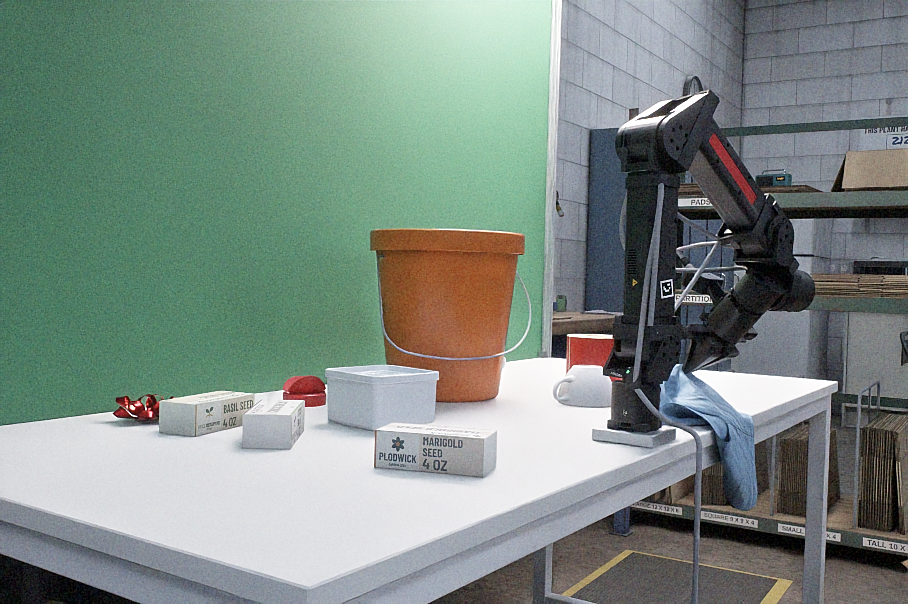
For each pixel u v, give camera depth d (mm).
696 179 1236
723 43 6957
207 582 646
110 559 726
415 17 1827
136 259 1304
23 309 1166
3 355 1147
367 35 1706
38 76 1171
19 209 1157
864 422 6492
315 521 747
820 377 6808
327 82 1620
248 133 1471
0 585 2170
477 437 929
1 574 2171
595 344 1557
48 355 1197
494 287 1456
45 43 1177
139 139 1300
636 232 1156
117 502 791
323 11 1605
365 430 1182
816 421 1917
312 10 1582
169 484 861
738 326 1300
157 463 951
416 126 1843
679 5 6079
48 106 1184
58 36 1192
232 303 1457
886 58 6861
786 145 7256
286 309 1558
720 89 6936
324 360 1642
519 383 1744
